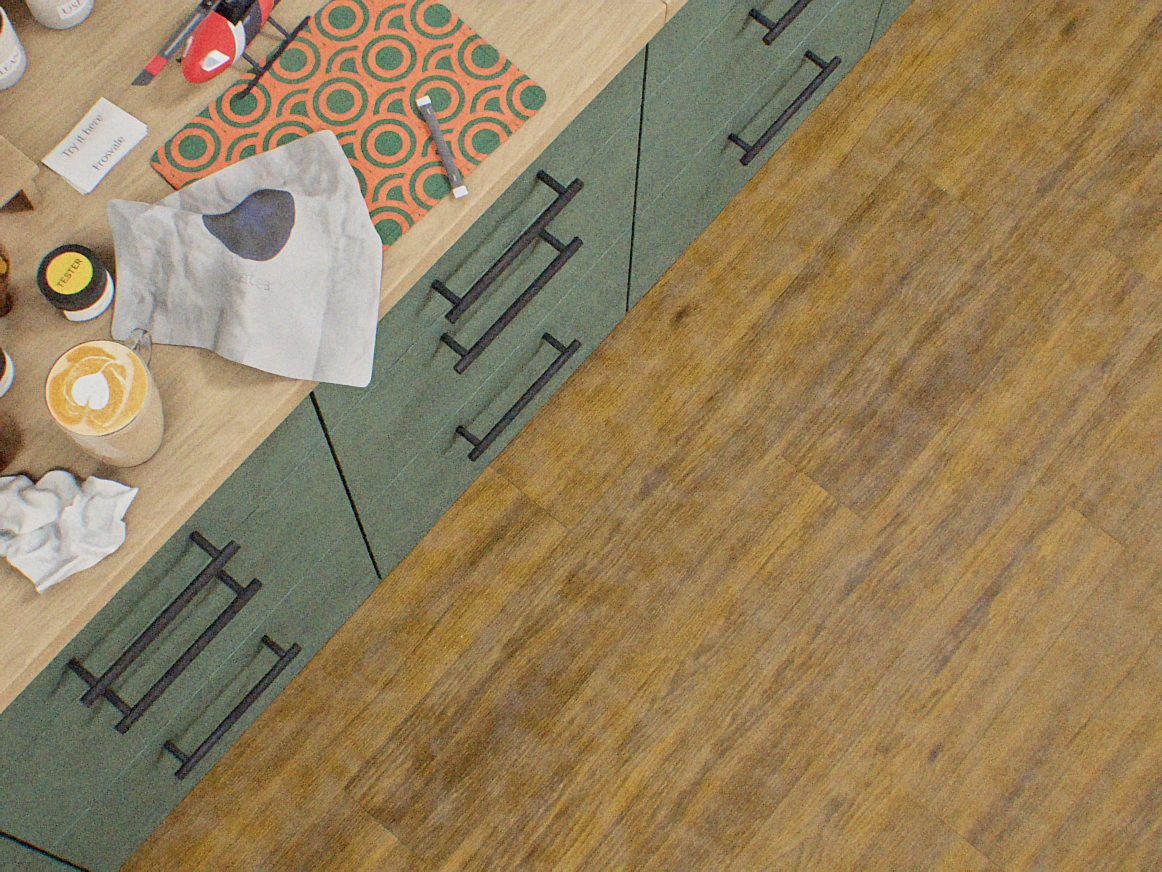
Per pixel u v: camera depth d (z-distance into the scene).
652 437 2.587
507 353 2.189
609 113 1.921
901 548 2.535
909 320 2.651
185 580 1.798
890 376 2.621
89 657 1.723
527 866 2.385
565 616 2.498
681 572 2.521
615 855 2.391
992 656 2.485
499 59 1.758
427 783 2.420
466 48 1.762
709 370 2.622
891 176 2.729
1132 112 2.769
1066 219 2.708
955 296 2.664
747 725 2.450
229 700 2.188
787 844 2.397
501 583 2.513
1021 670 2.478
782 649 2.485
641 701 2.460
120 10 1.776
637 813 2.409
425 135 1.730
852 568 2.525
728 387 2.613
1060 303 2.662
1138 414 2.605
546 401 2.487
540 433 2.587
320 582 2.177
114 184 1.713
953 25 2.818
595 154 1.973
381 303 1.682
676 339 2.638
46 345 1.657
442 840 2.395
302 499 1.926
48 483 1.595
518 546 2.531
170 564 1.737
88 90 1.746
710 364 2.625
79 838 2.062
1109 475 2.573
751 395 2.609
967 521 2.549
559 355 2.255
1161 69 2.795
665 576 2.518
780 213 2.707
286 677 2.327
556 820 2.405
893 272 2.676
